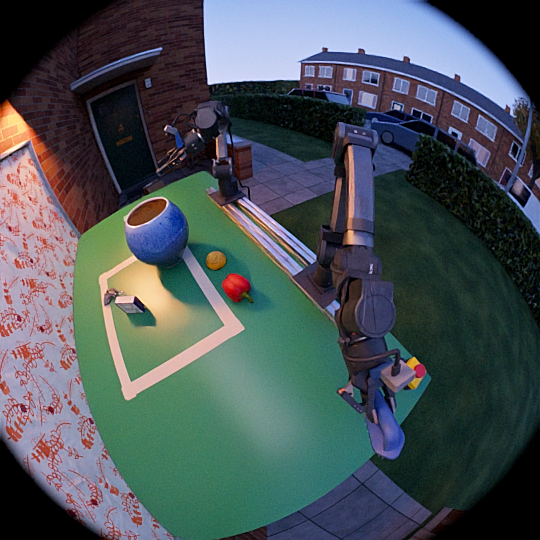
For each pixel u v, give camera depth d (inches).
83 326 19.85
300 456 12.78
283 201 92.85
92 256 28.29
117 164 97.32
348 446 12.95
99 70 26.61
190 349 19.53
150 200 21.87
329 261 18.22
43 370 8.93
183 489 9.45
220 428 14.60
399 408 14.62
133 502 5.66
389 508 15.62
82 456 6.04
